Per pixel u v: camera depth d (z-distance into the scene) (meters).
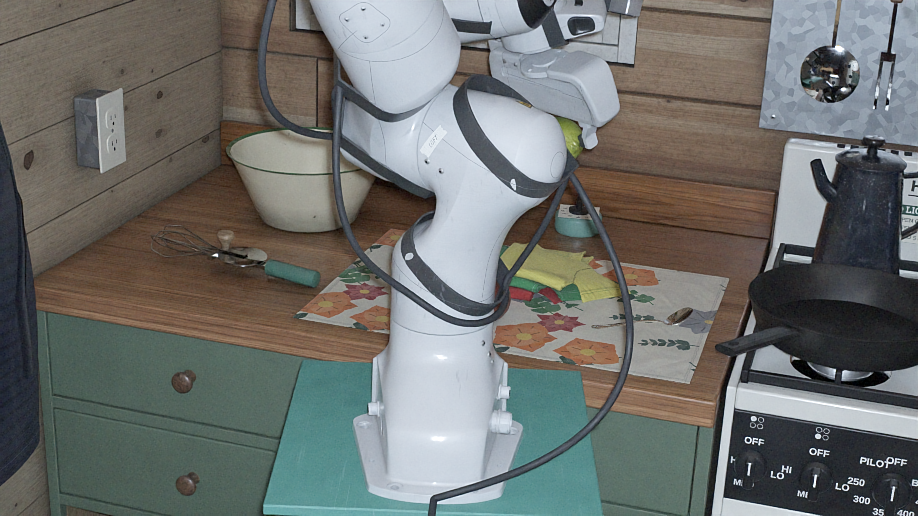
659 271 2.110
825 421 1.716
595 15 1.653
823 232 2.014
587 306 1.973
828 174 2.150
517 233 2.245
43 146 1.983
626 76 2.266
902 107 2.135
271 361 1.915
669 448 1.774
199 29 2.381
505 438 1.520
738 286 2.067
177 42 2.313
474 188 1.364
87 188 2.112
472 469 1.423
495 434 1.508
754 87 2.208
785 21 2.146
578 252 2.175
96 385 2.022
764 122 2.208
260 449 1.973
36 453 2.080
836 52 2.078
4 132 1.888
